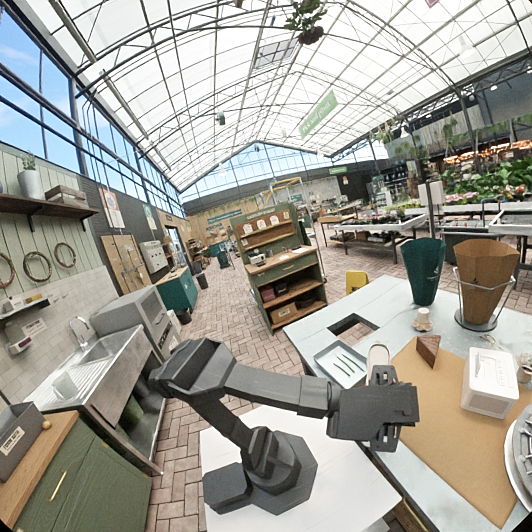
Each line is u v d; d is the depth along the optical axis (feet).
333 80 18.389
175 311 11.853
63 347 3.290
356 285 6.402
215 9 6.640
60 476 0.953
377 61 14.441
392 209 14.551
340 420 0.497
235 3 1.406
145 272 10.422
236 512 0.732
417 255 1.964
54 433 1.313
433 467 0.601
